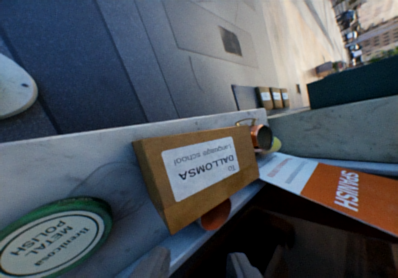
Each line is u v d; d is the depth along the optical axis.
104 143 0.187
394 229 0.173
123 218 0.196
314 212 0.795
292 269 0.723
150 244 0.217
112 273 0.183
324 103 0.406
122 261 0.191
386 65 0.300
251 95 0.746
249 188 0.338
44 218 0.128
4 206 0.133
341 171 0.313
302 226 0.900
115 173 0.193
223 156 0.186
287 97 1.048
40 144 0.150
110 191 0.188
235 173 0.200
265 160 0.397
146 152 0.121
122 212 0.195
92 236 0.148
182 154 0.144
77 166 0.168
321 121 0.396
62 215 0.135
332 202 0.223
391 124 0.300
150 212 0.220
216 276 0.764
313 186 0.267
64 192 0.159
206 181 0.163
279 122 0.493
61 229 0.134
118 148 0.197
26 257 0.120
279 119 0.489
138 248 0.205
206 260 0.867
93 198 0.170
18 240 0.117
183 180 0.143
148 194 0.216
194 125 0.289
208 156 0.168
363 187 0.254
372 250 0.641
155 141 0.127
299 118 0.437
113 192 0.190
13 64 0.596
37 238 0.124
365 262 0.685
